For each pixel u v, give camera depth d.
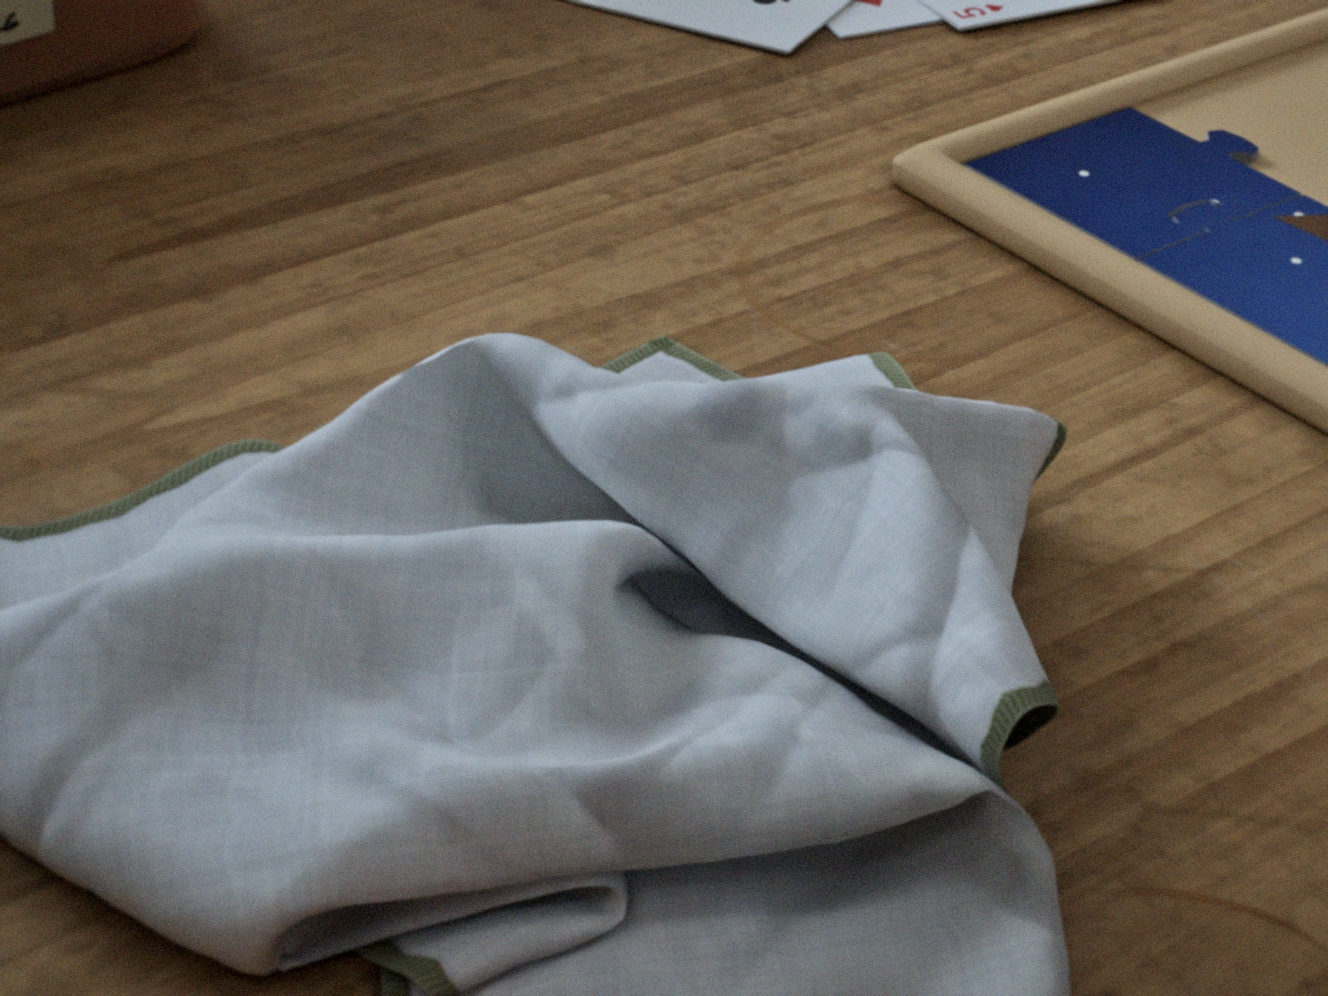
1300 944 0.437
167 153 0.659
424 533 0.500
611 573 0.468
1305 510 0.550
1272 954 0.435
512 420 0.520
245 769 0.426
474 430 0.519
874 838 0.445
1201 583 0.525
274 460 0.501
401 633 0.458
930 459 0.495
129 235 0.622
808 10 0.752
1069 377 0.591
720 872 0.436
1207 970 0.431
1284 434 0.575
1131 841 0.457
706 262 0.627
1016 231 0.633
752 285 0.618
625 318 0.602
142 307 0.594
